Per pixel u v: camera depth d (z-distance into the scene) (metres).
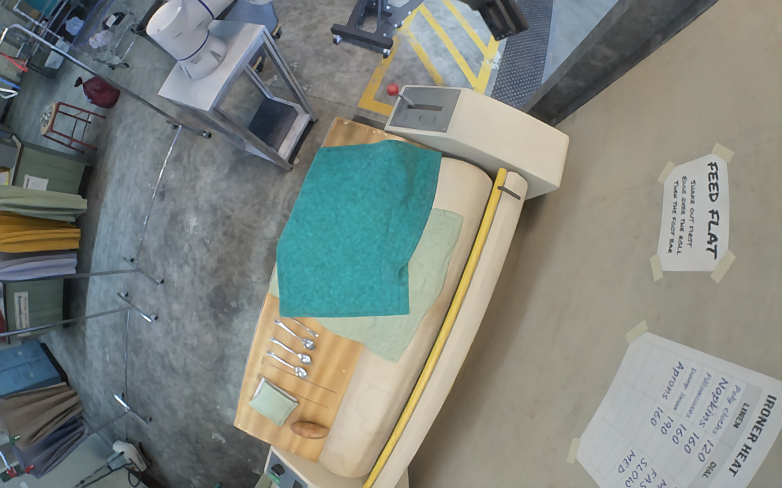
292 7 1.692
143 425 1.577
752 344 0.106
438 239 0.651
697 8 0.179
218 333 1.606
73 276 0.924
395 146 0.641
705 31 0.184
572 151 0.706
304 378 0.681
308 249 0.689
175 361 1.600
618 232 0.434
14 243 0.433
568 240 0.611
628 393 0.272
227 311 1.611
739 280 0.151
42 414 0.508
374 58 1.662
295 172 1.638
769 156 0.108
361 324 0.685
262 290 1.614
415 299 0.647
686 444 0.134
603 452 0.253
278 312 0.689
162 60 1.697
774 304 0.088
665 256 0.298
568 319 0.504
